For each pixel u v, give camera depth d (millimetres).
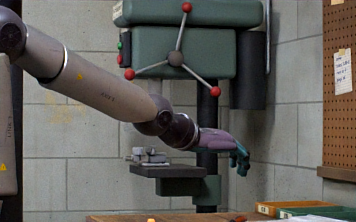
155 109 1512
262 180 3073
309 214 2176
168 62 2791
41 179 3262
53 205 3272
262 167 3075
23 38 1317
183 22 2781
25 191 3246
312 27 2654
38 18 3264
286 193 2850
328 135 2497
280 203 2493
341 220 1879
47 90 3271
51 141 3273
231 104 2948
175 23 2818
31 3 3258
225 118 3448
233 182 3388
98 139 3319
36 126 3259
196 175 2772
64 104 3287
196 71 2842
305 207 2330
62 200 3281
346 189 2410
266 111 3042
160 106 1524
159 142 3379
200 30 2849
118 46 2854
